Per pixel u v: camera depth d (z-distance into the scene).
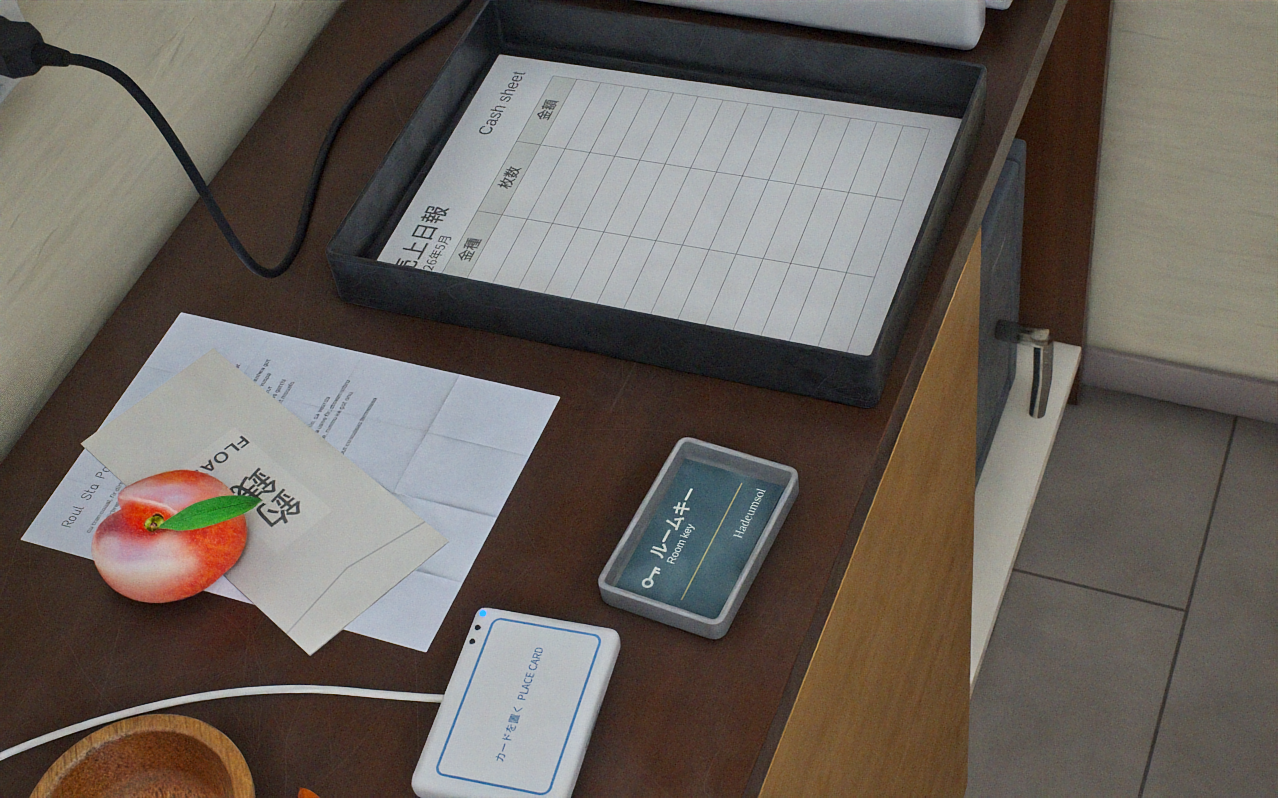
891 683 1.155
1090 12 1.577
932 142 1.118
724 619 0.905
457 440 1.017
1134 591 1.781
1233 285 1.788
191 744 0.873
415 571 0.963
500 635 0.911
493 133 1.170
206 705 0.926
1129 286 1.839
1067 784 1.660
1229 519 1.821
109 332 1.103
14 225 1.033
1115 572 1.797
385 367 1.058
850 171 1.110
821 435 0.990
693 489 0.969
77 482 1.030
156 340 1.094
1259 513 1.821
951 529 1.243
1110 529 1.830
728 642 0.913
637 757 0.878
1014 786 1.665
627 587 0.935
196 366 1.074
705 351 1.009
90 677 0.945
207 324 1.098
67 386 1.079
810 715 0.958
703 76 1.184
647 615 0.924
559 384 1.035
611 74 1.194
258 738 0.910
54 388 1.095
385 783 0.885
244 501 0.954
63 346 1.095
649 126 1.157
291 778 0.893
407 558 0.968
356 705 0.915
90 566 0.991
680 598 0.927
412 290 1.062
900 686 1.186
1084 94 1.641
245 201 1.164
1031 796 1.657
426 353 1.062
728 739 0.879
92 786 0.875
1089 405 1.932
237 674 0.936
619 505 0.976
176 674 0.940
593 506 0.977
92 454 1.040
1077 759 1.675
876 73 1.135
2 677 0.951
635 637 0.922
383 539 0.977
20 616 0.975
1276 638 1.730
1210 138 1.673
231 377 1.066
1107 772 1.663
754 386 1.017
